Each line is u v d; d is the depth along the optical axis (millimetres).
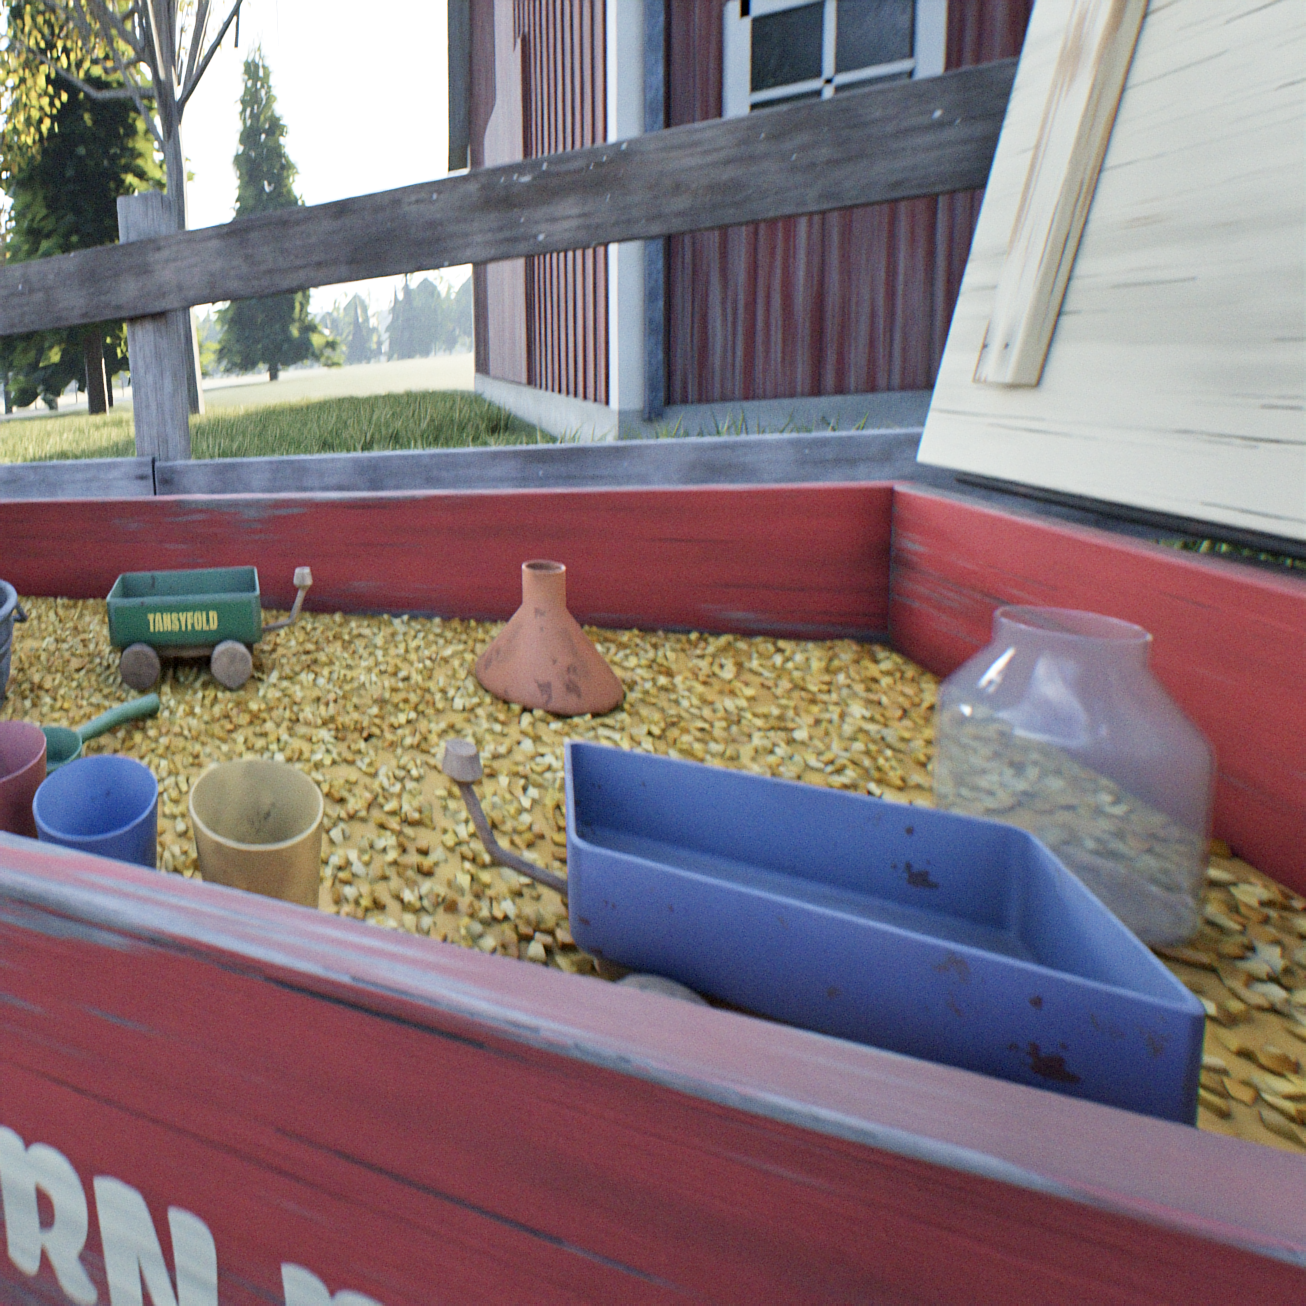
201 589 760
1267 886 334
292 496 843
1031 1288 124
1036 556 467
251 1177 196
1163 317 430
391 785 483
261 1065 189
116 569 966
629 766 349
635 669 618
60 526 998
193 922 198
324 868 416
